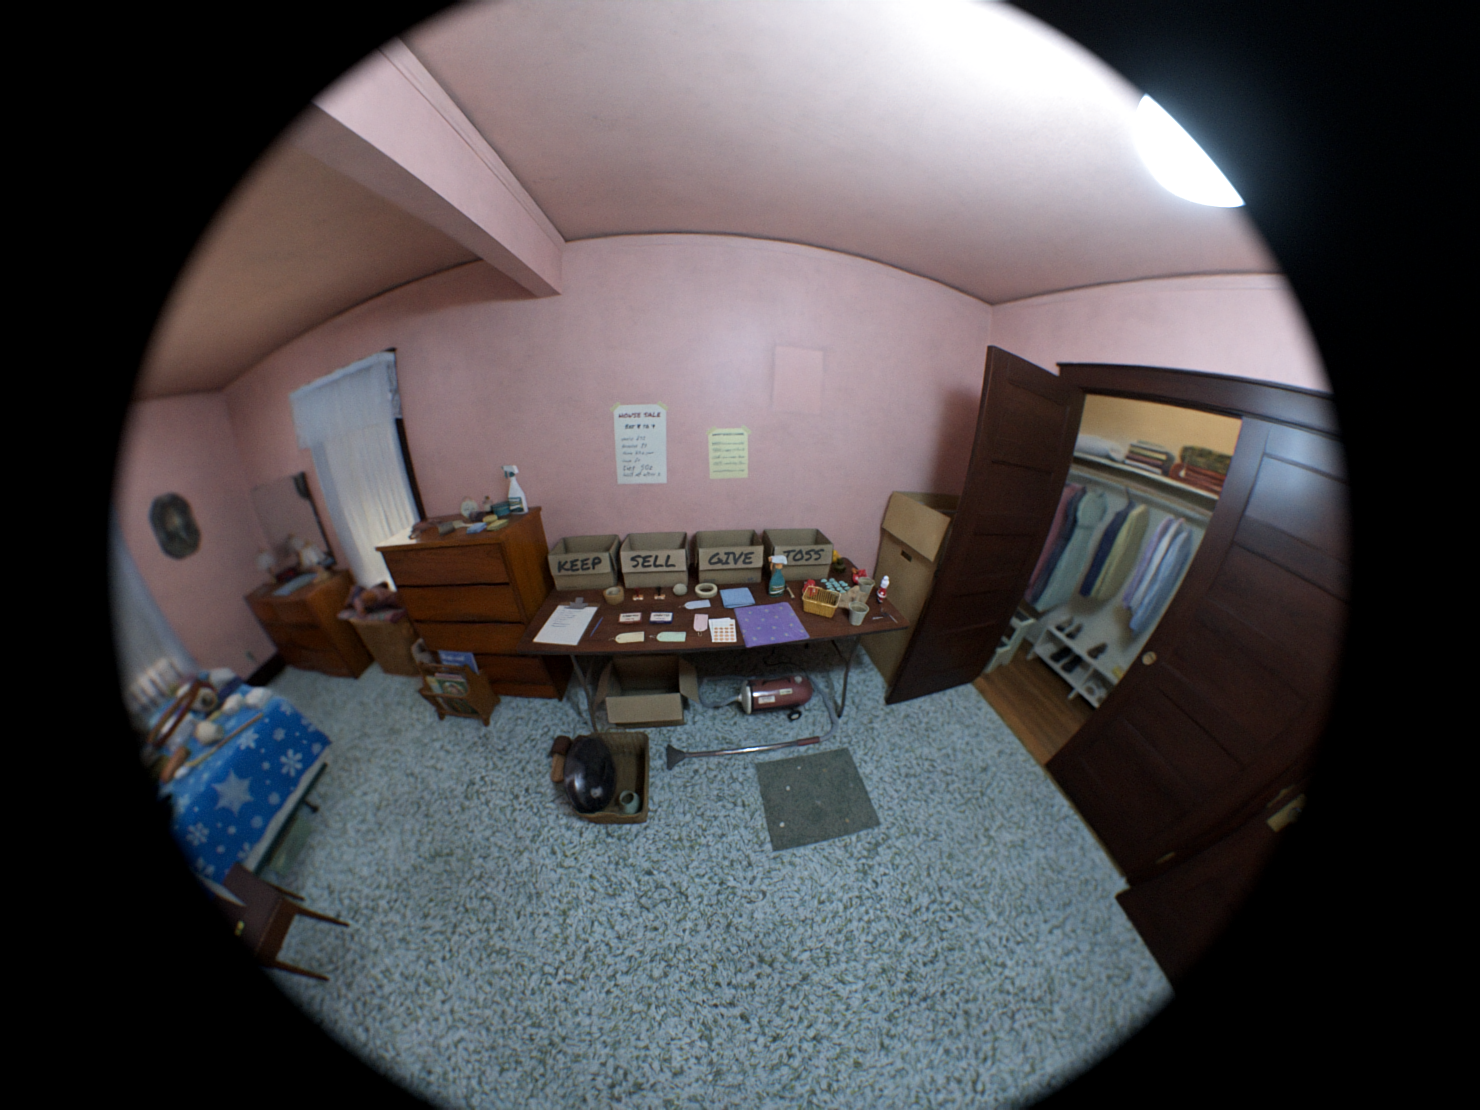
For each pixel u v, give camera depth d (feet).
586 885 2.815
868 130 1.350
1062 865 2.246
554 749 4.408
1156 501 3.560
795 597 5.206
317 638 4.106
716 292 4.158
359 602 4.487
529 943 1.942
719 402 5.037
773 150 1.816
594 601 4.938
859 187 2.232
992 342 4.697
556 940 2.071
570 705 5.682
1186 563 2.950
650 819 3.845
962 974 1.519
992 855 2.809
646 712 4.907
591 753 4.040
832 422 5.410
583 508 5.553
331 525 4.525
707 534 5.942
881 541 6.735
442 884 2.208
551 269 3.264
